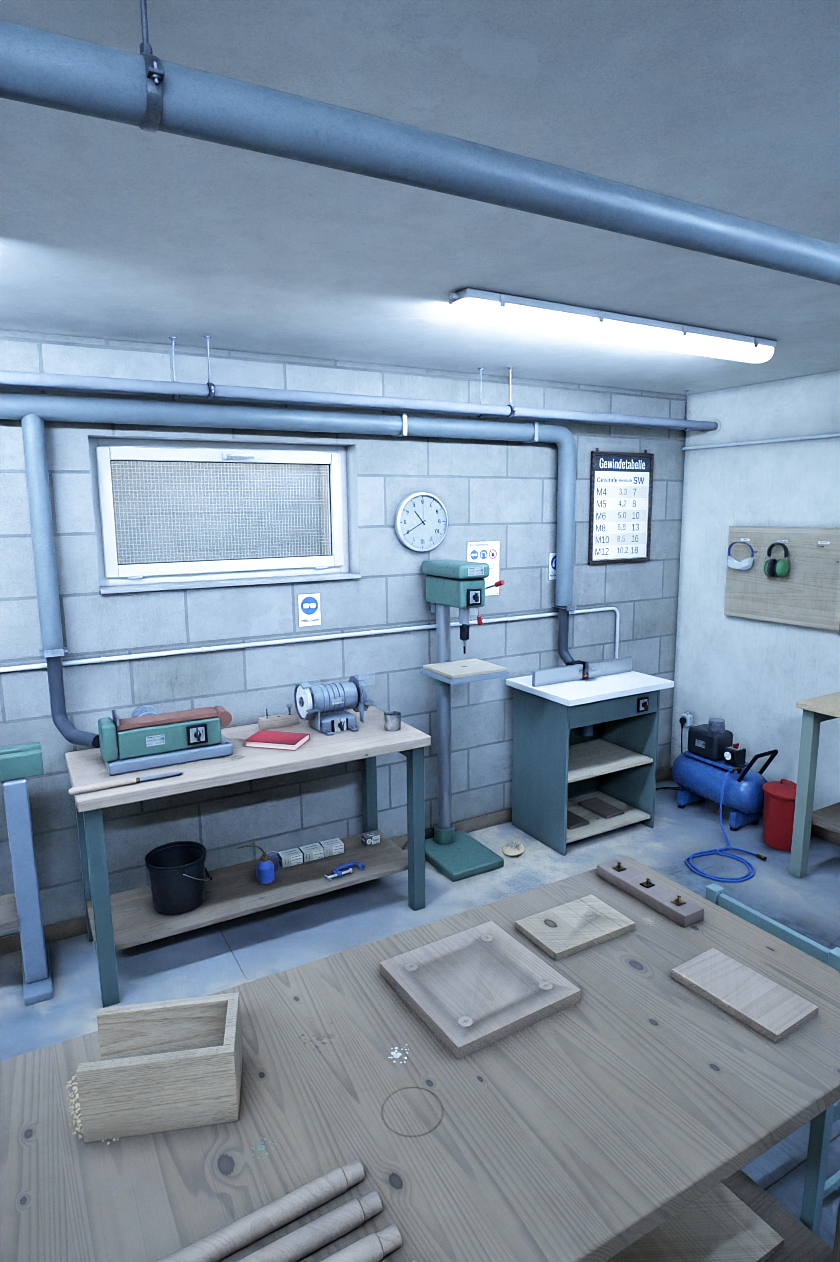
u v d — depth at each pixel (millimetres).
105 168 1463
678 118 1295
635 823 4269
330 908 3390
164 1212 1023
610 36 1064
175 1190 1058
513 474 4003
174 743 2893
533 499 4094
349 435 3500
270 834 3582
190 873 2974
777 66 1137
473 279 2220
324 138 953
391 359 3405
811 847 3935
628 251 1982
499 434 3783
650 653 4729
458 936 1653
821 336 2985
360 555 3616
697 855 3844
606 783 4496
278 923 3269
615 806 4321
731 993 1455
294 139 940
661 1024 1396
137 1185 1066
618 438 4343
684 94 1218
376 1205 1009
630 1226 1001
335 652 3621
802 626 4042
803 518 3980
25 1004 2714
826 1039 1347
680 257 2031
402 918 3303
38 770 2724
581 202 1170
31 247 1894
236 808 3477
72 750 3079
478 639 4039
